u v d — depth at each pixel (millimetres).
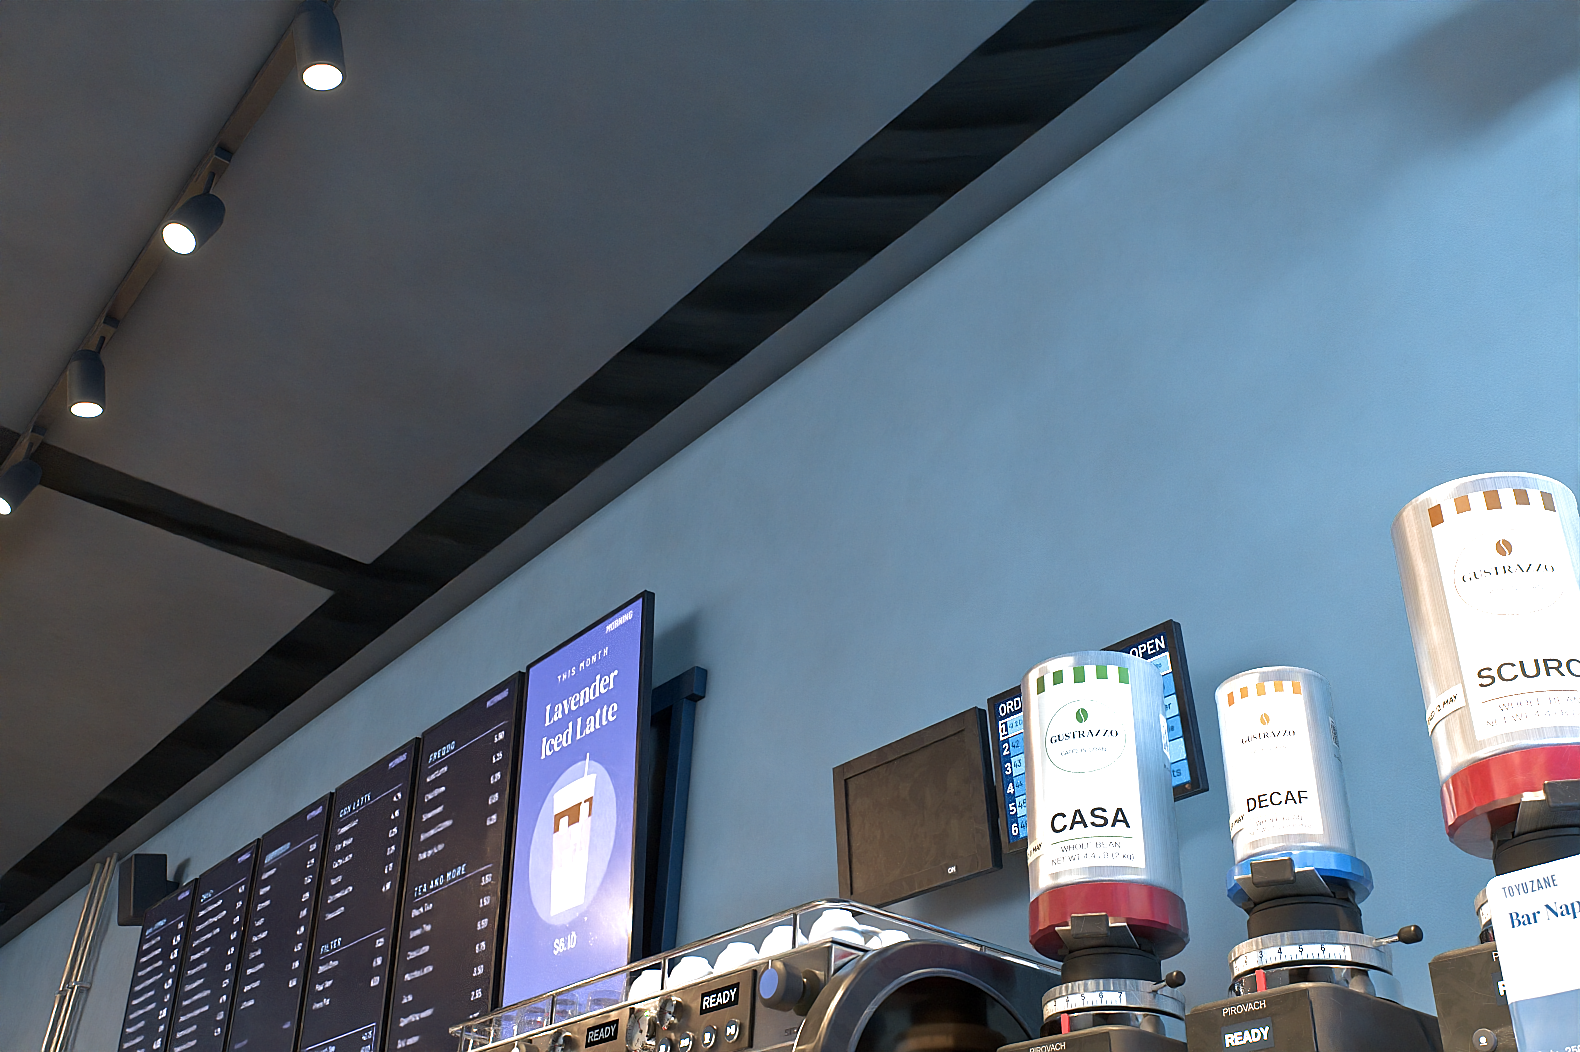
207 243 2855
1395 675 1718
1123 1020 1432
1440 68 2000
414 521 3681
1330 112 2133
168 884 5194
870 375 2851
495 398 3235
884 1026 1469
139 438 3427
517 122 2559
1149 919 1480
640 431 3314
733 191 2674
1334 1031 1219
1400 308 1905
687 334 3021
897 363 2792
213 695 4604
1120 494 2188
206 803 5320
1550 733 1189
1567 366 1688
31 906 6573
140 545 3842
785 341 3025
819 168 2617
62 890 6355
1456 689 1254
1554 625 1236
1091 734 1585
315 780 4498
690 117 2531
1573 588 1259
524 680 3279
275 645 4294
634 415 3264
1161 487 2127
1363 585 1797
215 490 3602
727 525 3077
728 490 3128
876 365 2847
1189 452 2108
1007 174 2609
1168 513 2097
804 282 2872
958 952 1573
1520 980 740
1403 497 1798
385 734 4179
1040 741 1619
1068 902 1503
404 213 2761
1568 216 1759
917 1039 1487
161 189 2736
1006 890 2079
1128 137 2485
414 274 2903
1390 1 2119
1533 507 1297
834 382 2947
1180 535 2064
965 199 2665
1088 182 2527
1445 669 1273
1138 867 1509
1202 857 1838
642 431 3314
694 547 3155
